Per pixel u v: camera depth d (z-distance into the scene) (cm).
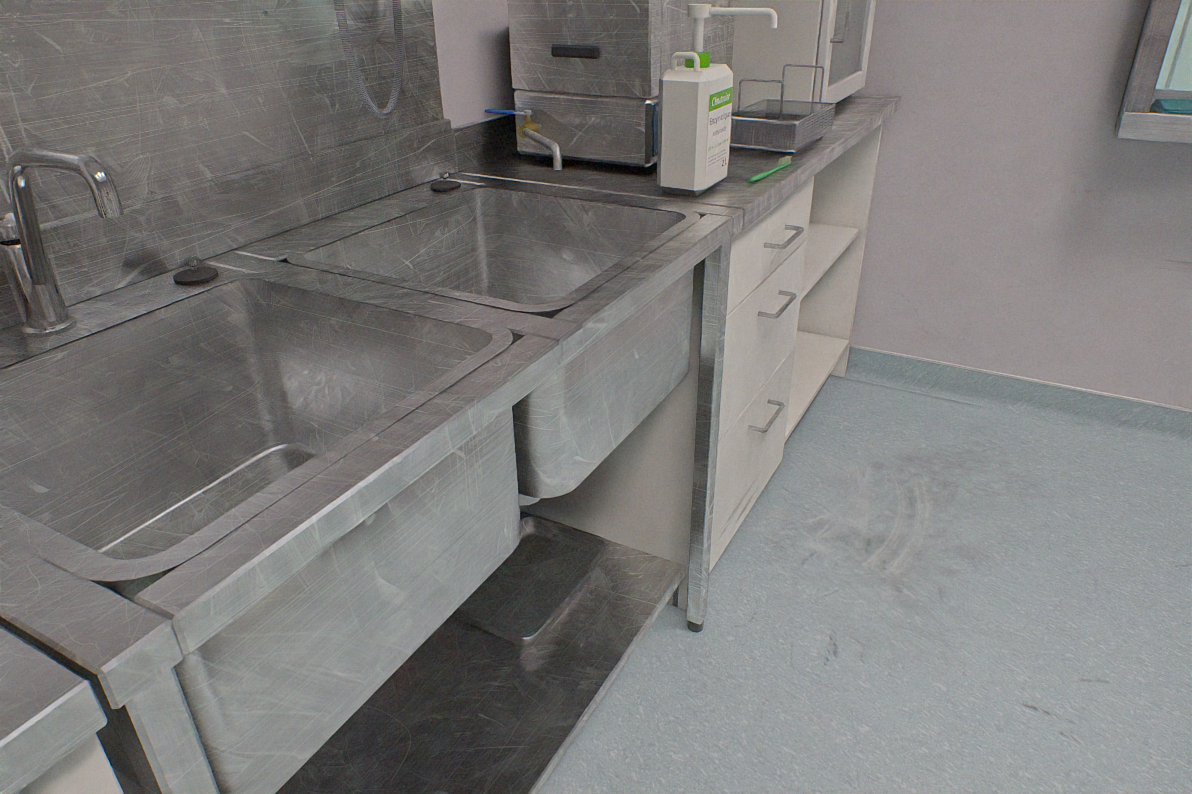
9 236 85.9
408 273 136.1
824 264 222.5
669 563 165.4
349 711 77.1
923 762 143.9
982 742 147.4
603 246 140.4
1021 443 235.9
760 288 156.8
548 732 129.9
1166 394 231.9
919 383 265.6
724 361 147.0
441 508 83.0
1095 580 184.5
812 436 241.1
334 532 62.9
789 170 154.3
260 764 68.0
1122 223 219.4
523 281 152.3
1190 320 221.3
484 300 98.0
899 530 201.5
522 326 91.3
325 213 130.4
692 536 160.9
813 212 255.2
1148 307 224.9
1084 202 221.6
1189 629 170.9
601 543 166.3
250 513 61.0
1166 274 219.5
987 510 208.1
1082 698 155.6
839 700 156.1
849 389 266.6
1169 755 144.4
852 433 242.3
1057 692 157.0
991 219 234.7
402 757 126.3
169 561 56.3
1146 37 186.1
